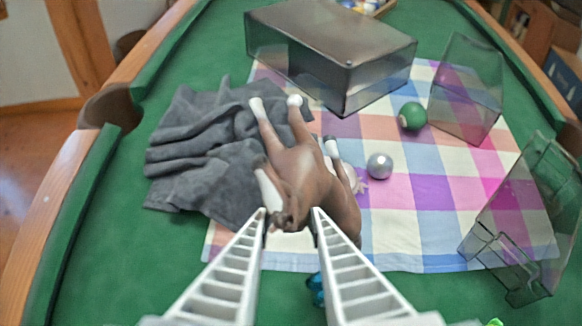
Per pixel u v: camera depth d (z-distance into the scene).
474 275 0.387
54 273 0.340
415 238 0.431
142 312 0.357
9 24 1.276
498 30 0.874
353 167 0.505
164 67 0.725
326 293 0.114
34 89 1.723
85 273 0.385
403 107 0.547
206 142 0.498
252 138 0.499
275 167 0.199
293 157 0.194
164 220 0.450
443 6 1.088
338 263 0.120
